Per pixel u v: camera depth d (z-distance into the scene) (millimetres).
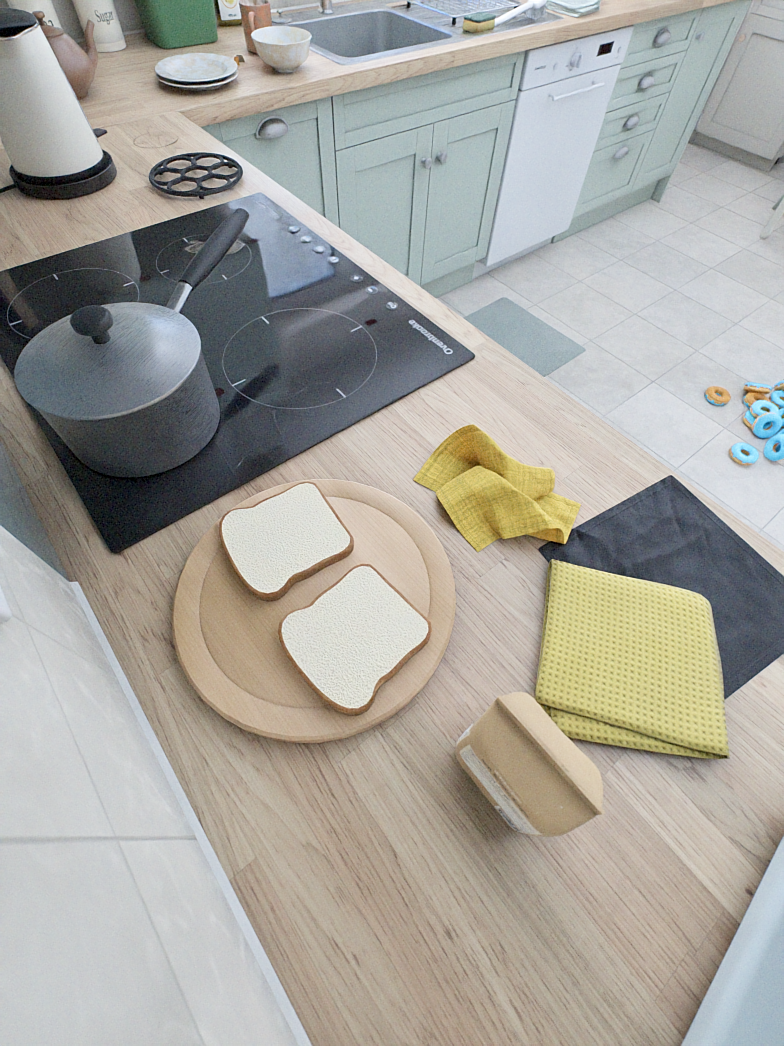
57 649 339
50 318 696
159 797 347
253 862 364
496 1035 318
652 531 536
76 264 771
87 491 535
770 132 3049
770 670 457
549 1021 323
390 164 1626
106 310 474
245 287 753
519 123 1831
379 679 410
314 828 377
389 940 342
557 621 462
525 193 2109
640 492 565
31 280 744
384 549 493
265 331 696
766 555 526
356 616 440
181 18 1333
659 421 1911
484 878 363
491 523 525
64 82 823
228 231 603
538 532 518
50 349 487
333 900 353
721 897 362
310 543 479
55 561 474
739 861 374
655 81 2181
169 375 488
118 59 1309
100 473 549
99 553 500
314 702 410
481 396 645
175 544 509
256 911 349
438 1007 325
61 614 393
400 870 364
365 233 1748
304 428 597
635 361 2106
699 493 569
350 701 399
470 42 1498
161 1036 191
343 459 579
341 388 637
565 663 441
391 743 412
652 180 2701
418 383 647
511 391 653
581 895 360
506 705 313
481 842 376
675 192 2997
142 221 859
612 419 1909
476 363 681
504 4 1688
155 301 726
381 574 464
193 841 357
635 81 2100
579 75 1862
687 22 2059
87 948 183
